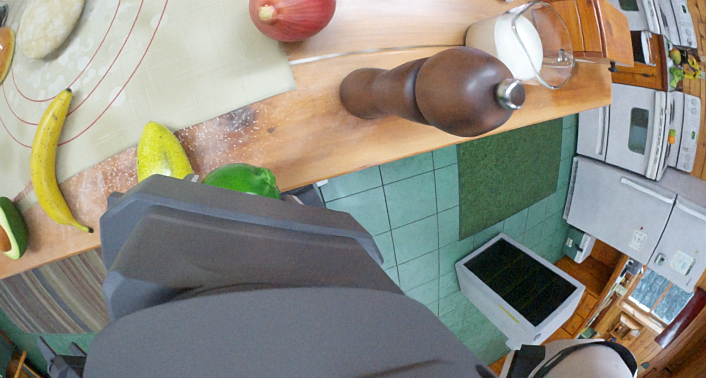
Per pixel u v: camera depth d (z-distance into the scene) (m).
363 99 0.208
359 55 0.241
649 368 1.046
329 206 1.305
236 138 0.235
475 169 1.515
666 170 1.178
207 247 0.061
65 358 0.119
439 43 0.259
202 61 0.196
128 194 0.069
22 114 0.121
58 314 0.911
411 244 1.575
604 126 1.505
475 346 2.753
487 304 1.524
